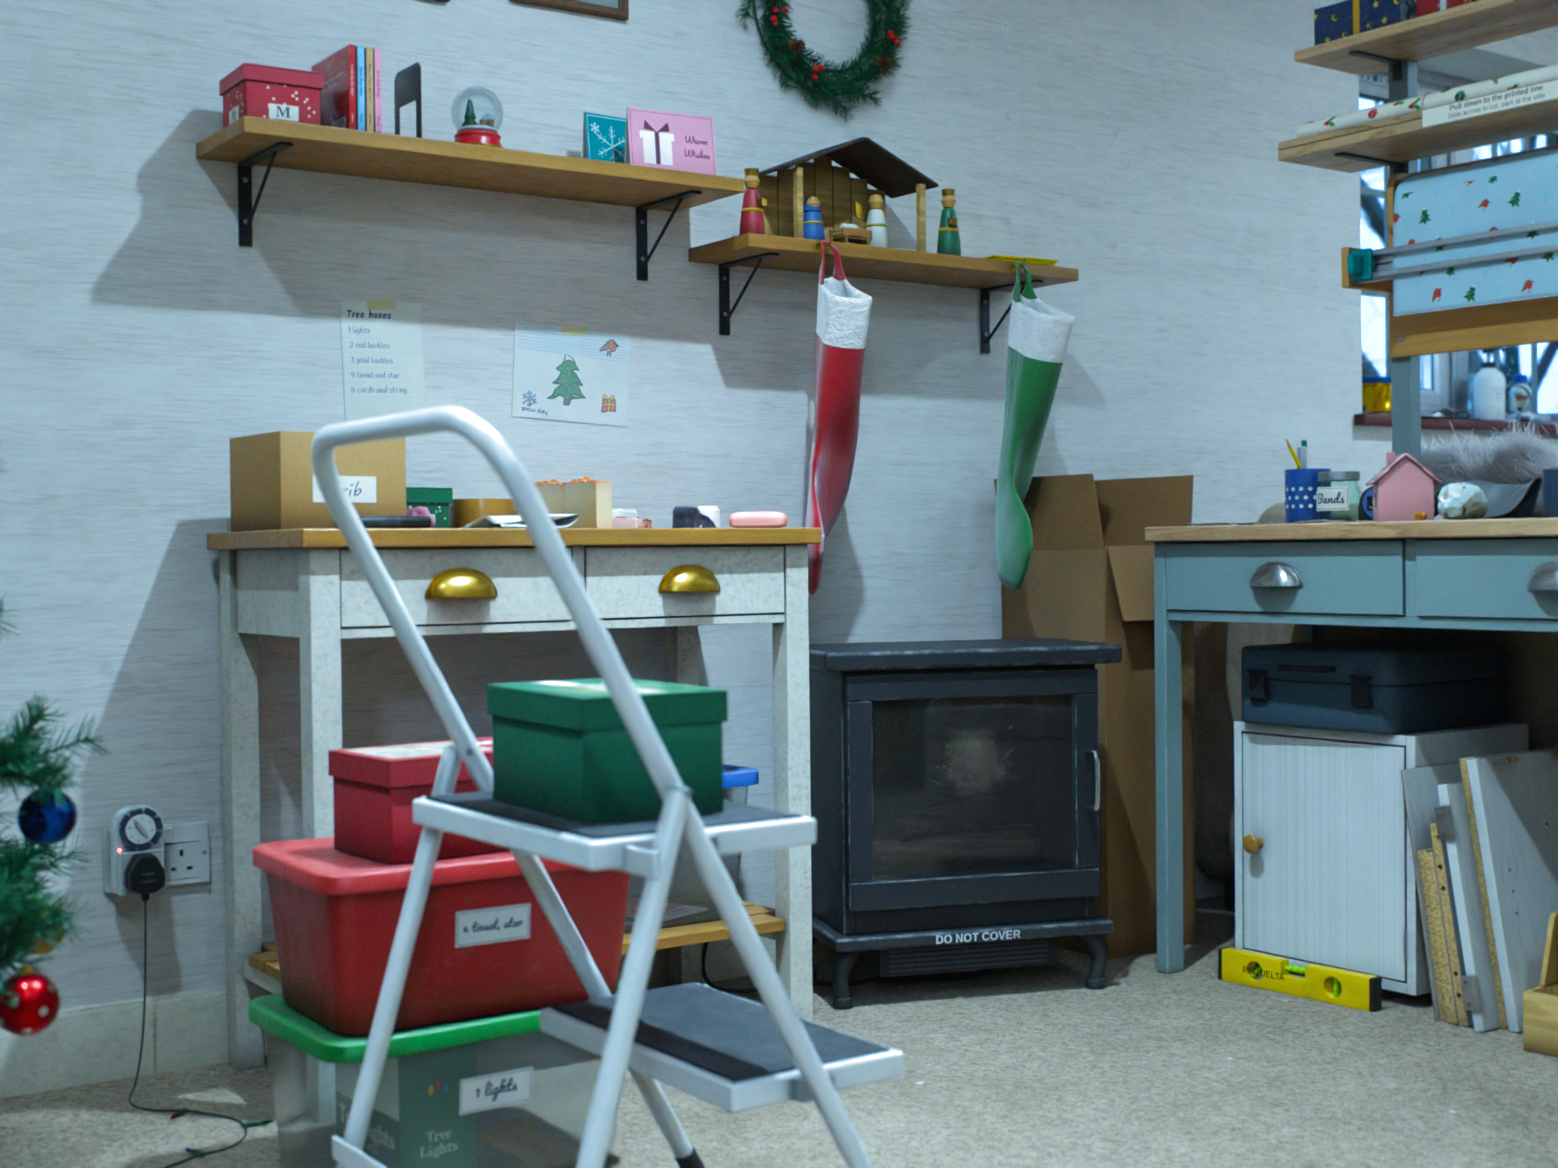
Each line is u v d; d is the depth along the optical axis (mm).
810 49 3214
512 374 2925
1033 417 3243
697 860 1646
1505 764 2811
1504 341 3021
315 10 2736
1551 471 2556
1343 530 2804
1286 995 2977
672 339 3094
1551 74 2758
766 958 1683
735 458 3167
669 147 2922
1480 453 3180
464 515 2756
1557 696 3032
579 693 1738
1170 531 3089
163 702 2614
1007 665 2961
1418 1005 2899
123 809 2548
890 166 3205
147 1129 2336
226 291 2663
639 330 3057
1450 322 3103
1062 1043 2706
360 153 2615
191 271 2633
